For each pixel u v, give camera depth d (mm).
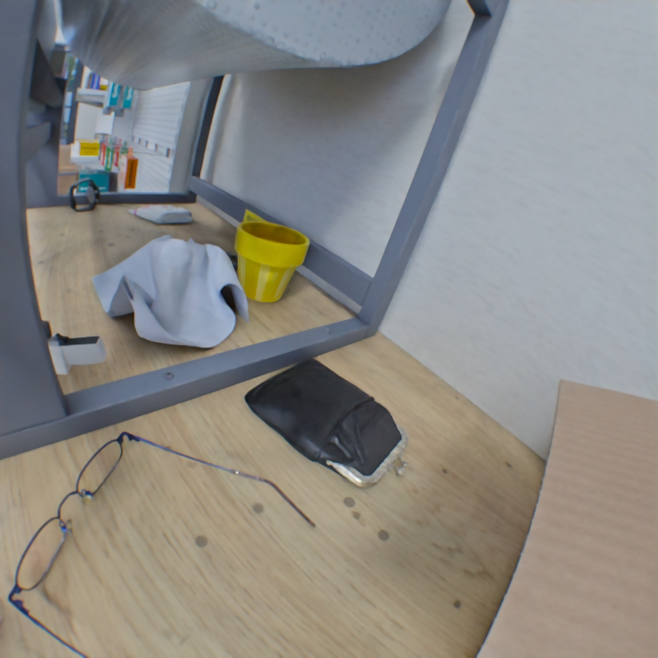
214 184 742
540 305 307
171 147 813
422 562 182
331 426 254
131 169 741
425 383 388
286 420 254
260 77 547
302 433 245
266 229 447
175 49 196
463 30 268
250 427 249
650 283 212
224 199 620
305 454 238
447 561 186
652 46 133
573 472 86
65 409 158
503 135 287
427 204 343
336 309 485
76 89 2572
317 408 266
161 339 261
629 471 78
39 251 344
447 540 203
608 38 162
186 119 732
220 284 319
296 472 226
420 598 157
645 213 201
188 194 755
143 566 126
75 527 124
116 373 239
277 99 525
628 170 202
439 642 129
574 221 260
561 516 69
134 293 212
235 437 235
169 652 91
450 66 299
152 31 161
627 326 238
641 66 151
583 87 205
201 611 118
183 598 120
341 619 136
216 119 694
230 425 243
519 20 218
